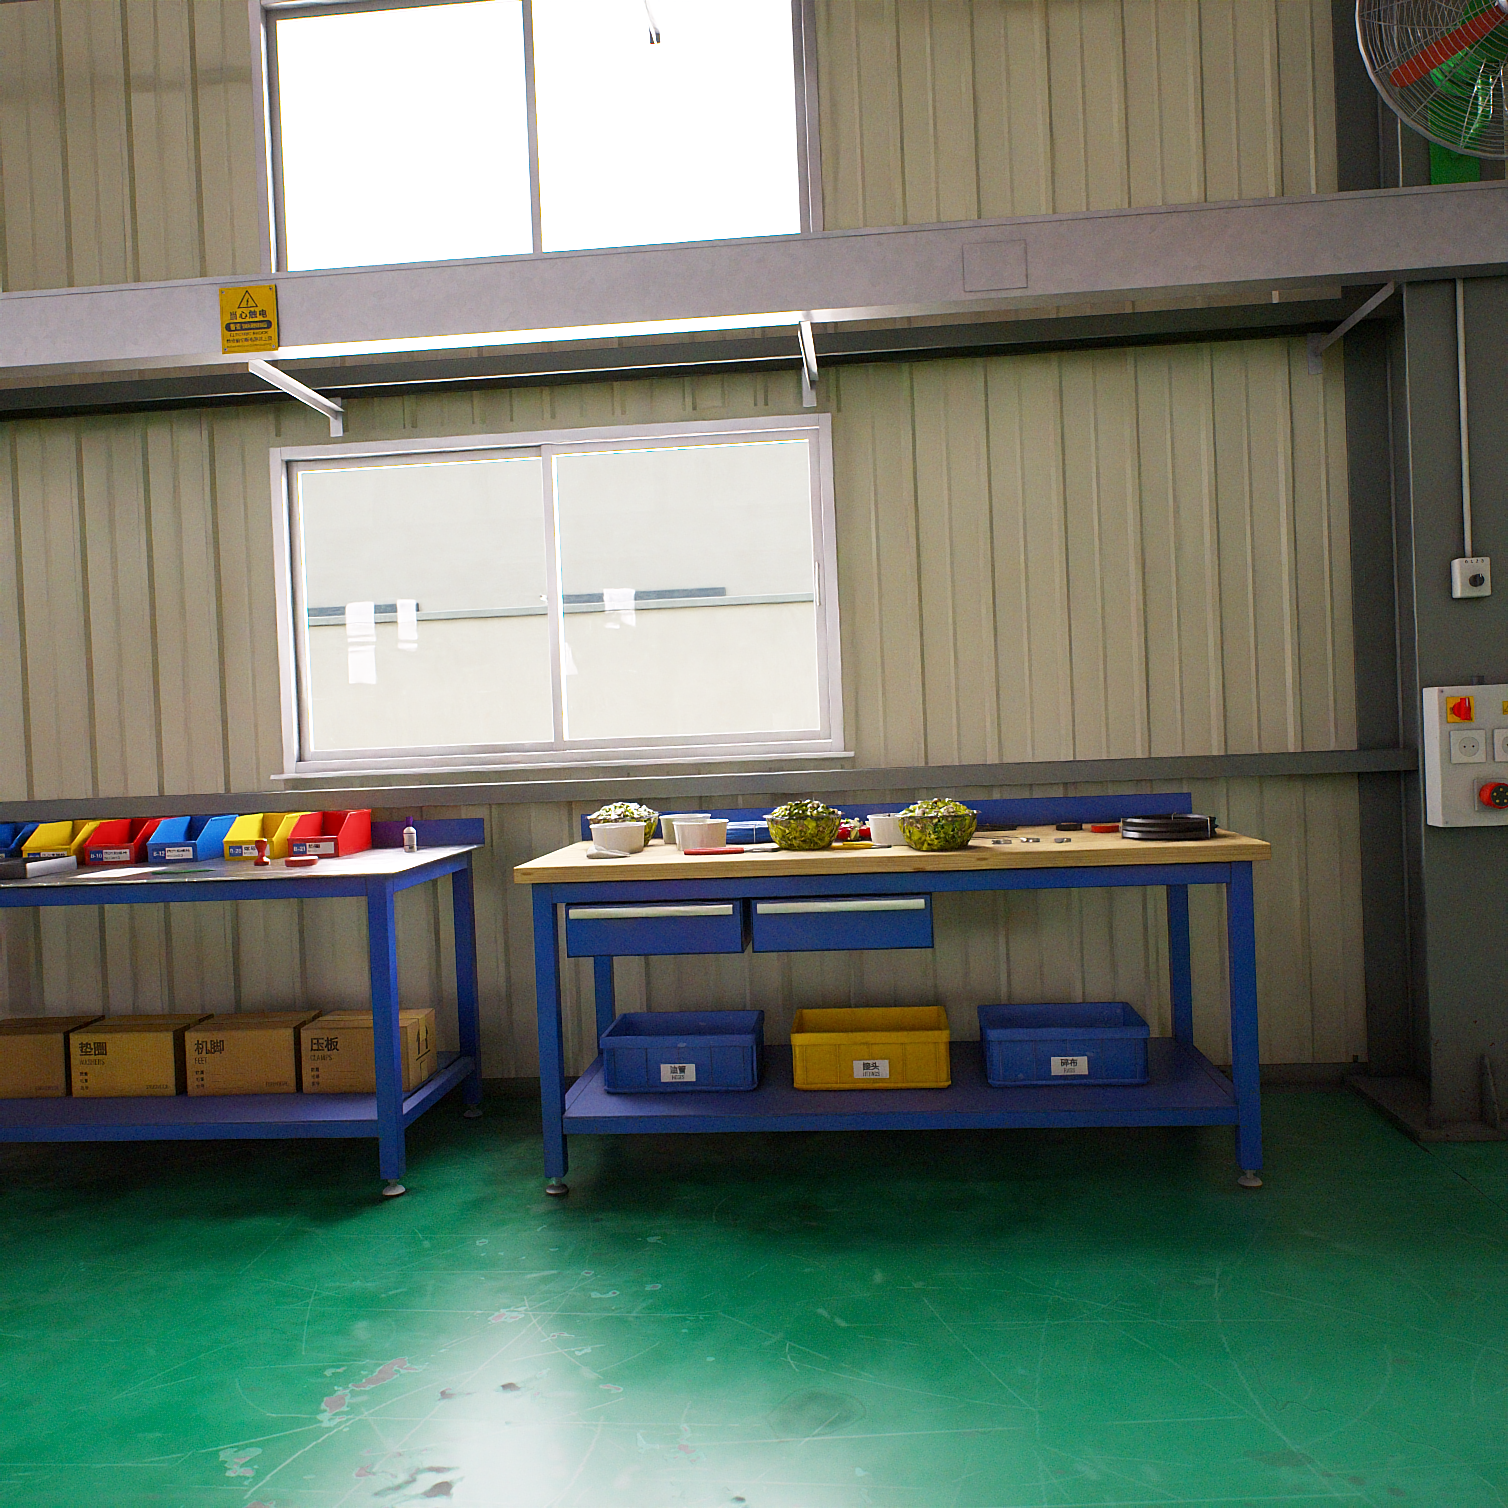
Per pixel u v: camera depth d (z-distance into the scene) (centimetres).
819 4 394.8
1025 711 395.1
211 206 414.5
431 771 405.4
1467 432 333.9
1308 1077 387.7
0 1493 198.9
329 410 398.3
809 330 341.5
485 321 343.3
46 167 419.1
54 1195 334.1
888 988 400.3
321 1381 230.0
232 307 348.6
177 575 417.8
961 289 332.3
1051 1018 353.6
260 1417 218.4
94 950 420.9
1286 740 388.5
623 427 401.4
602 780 389.9
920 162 394.8
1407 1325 234.1
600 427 402.1
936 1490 189.7
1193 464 389.4
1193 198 387.5
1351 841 387.4
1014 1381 220.0
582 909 313.0
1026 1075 327.2
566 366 388.6
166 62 415.0
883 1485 191.5
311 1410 220.0
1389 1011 382.0
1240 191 386.6
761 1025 350.3
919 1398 215.7
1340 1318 237.8
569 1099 335.2
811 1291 258.5
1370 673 380.7
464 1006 385.8
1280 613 388.0
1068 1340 233.7
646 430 400.8
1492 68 314.9
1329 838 387.9
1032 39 391.2
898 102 393.5
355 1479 198.7
